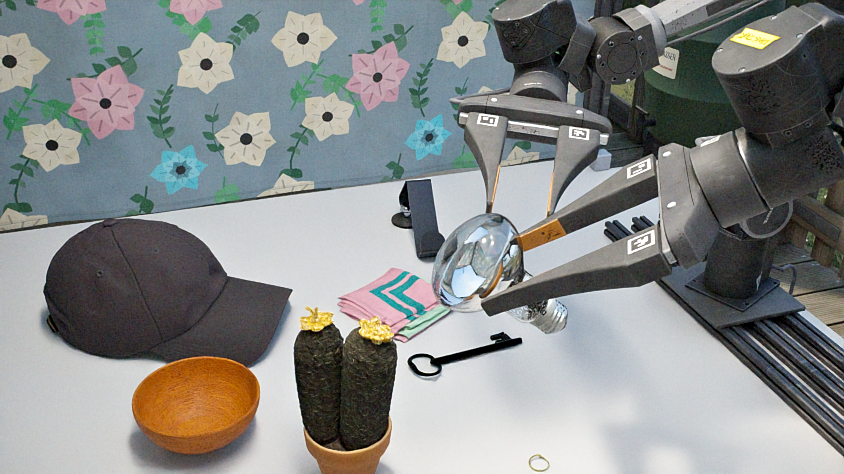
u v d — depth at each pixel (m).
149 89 1.235
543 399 0.983
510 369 1.026
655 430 0.945
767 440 0.937
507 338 1.068
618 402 0.982
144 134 1.261
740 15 1.000
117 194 1.289
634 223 1.303
